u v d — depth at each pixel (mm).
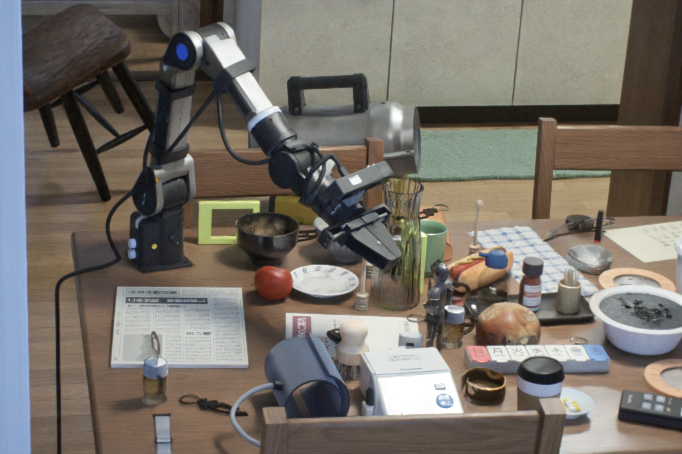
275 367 2293
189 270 2739
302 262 2795
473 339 2553
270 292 2617
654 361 2516
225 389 2358
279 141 2493
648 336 2496
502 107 5734
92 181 5016
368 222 2458
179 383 2368
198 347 2462
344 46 5459
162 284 2681
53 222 4699
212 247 2834
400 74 5537
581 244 2935
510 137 5583
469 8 5494
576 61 5646
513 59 5597
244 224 2800
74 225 4687
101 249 2800
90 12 4865
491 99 5639
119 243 2828
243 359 2433
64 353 3947
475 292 2718
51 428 3612
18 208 644
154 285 2676
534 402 2239
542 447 2103
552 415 2078
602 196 5130
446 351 2509
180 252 2754
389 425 2058
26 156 5187
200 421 2268
